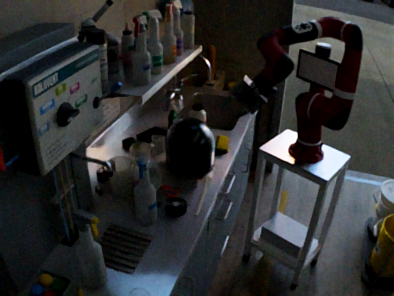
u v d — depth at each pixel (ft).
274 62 4.770
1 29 3.515
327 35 5.282
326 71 5.680
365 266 7.492
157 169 5.435
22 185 3.602
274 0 8.997
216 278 7.773
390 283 6.989
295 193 10.402
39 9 4.057
